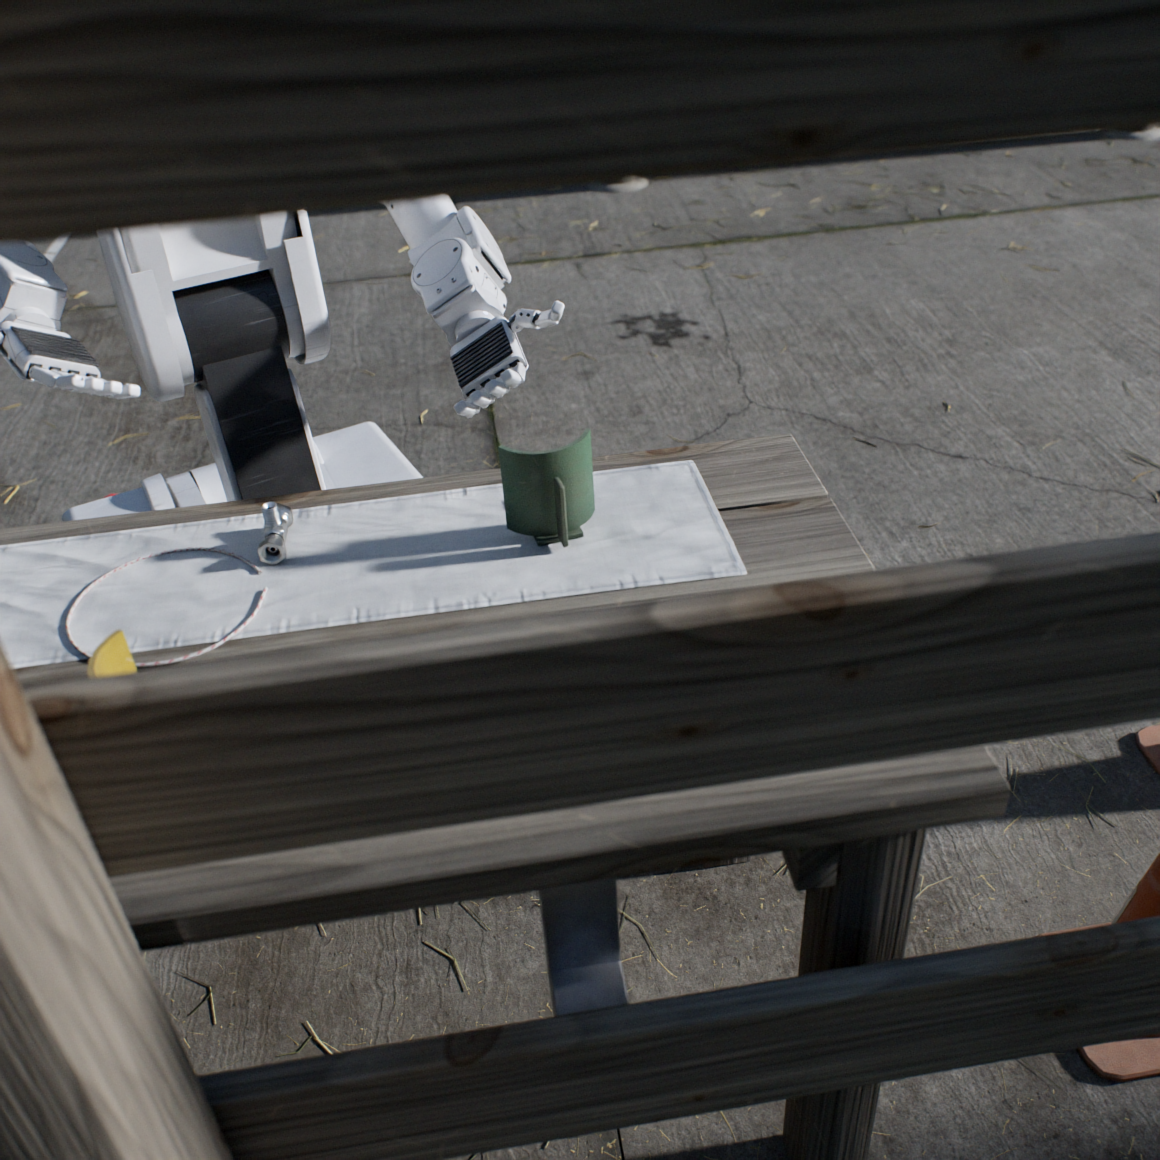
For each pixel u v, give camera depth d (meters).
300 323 1.351
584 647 0.625
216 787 0.642
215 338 1.308
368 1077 0.826
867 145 0.489
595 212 3.873
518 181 0.475
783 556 1.097
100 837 0.651
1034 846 1.575
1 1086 0.583
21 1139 0.611
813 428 2.570
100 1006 0.625
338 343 3.093
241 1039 1.397
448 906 1.544
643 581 1.074
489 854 0.816
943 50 0.471
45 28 0.418
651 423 2.629
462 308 1.304
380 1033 1.394
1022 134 0.498
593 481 1.227
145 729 0.611
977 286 3.182
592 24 0.445
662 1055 0.865
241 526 1.190
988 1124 1.263
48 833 0.585
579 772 0.679
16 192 0.449
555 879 0.825
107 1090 0.621
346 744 0.639
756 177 4.096
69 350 1.197
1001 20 0.468
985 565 0.649
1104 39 0.478
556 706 0.646
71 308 3.405
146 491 1.703
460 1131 0.883
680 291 3.265
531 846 0.820
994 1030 0.917
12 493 2.514
